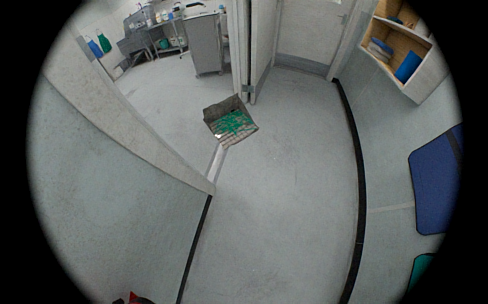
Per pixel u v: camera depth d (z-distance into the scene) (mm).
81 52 61
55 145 61
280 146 1108
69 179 86
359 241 623
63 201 69
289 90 1489
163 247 370
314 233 752
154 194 325
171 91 1567
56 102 52
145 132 250
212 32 1101
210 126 1223
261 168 1017
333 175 960
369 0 425
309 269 616
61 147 72
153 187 318
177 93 1529
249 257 698
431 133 252
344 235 708
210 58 1413
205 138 1163
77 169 103
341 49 1149
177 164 410
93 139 132
